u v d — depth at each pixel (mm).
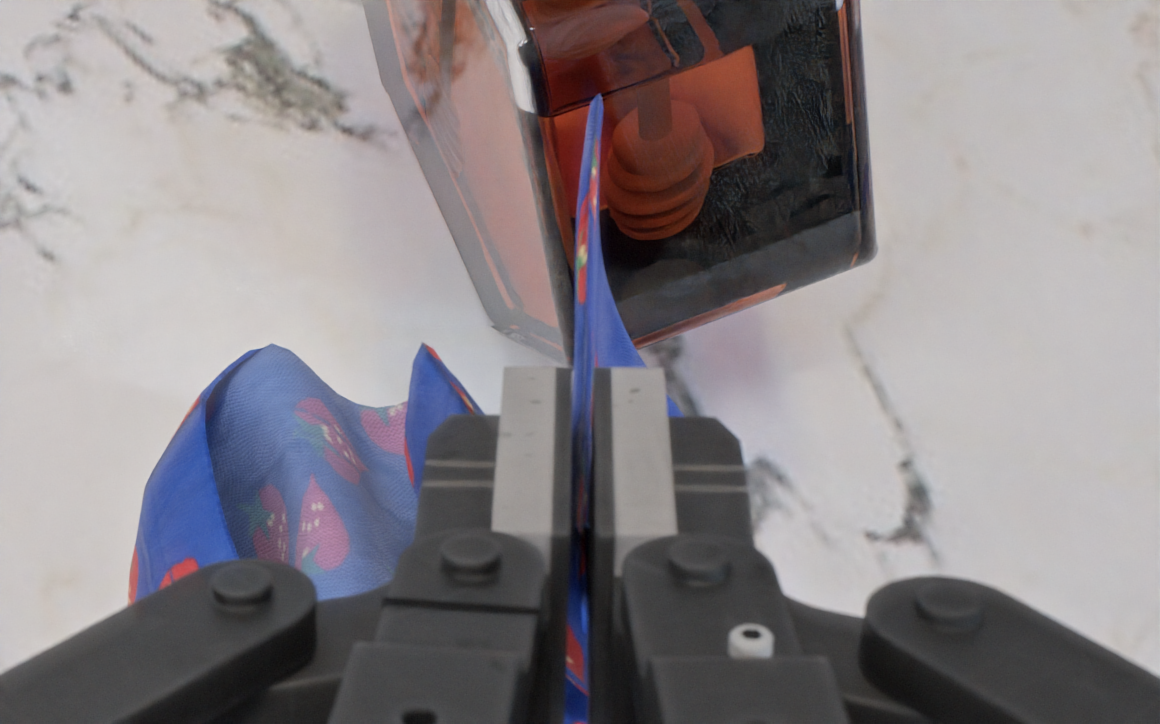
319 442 278
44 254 408
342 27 414
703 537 171
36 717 155
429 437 202
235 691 162
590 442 219
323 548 266
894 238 386
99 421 396
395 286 396
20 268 408
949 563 368
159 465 289
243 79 413
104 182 411
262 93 412
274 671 165
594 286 242
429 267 397
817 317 384
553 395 198
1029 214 384
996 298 380
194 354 398
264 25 416
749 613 160
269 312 398
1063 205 384
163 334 400
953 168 389
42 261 408
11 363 402
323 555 266
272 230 403
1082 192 384
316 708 167
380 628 162
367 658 150
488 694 144
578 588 207
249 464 292
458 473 195
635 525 175
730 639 155
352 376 392
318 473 274
